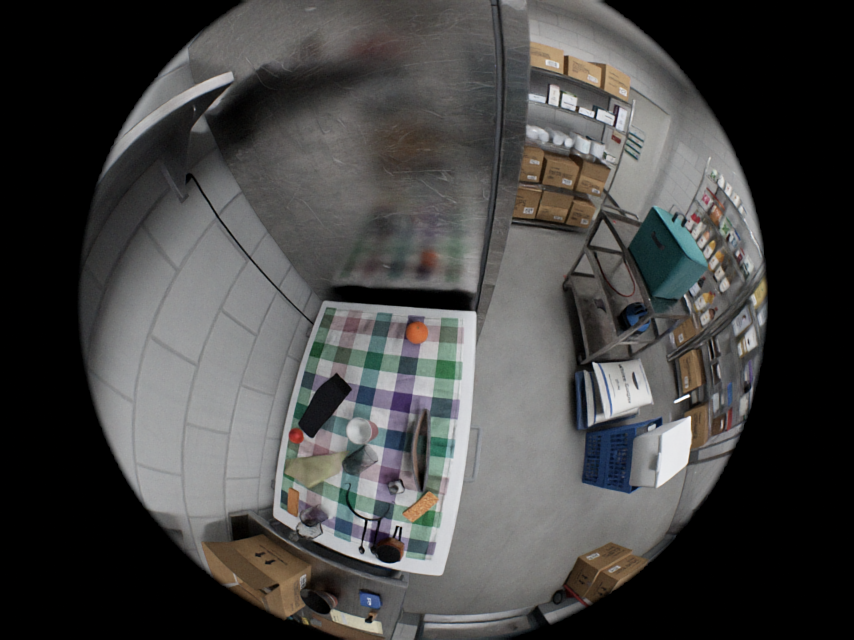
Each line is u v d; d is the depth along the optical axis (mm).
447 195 449
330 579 199
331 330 794
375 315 810
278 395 727
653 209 563
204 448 301
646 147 1226
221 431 398
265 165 386
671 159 837
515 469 1034
